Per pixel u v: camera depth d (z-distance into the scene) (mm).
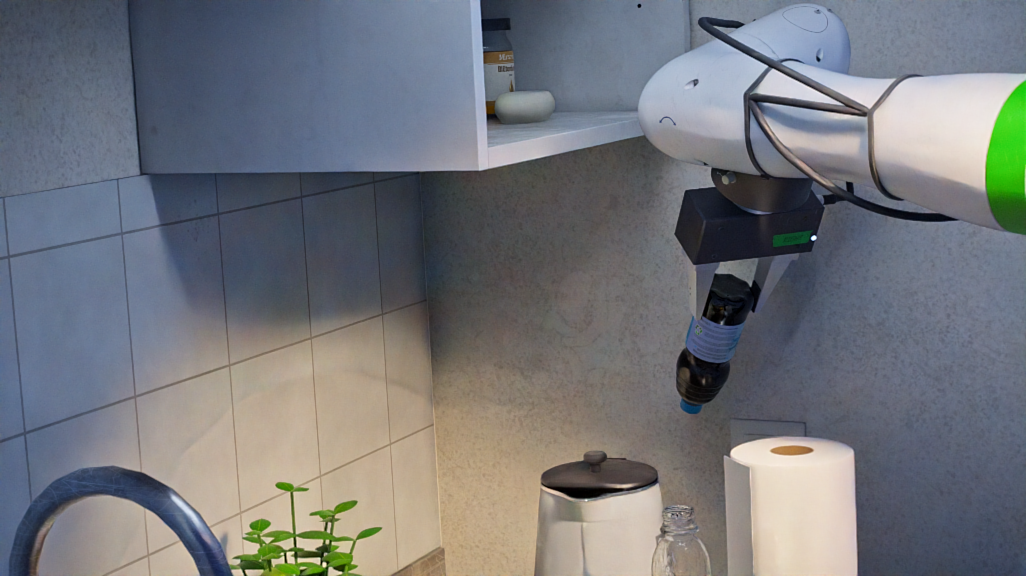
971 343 1931
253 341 1863
